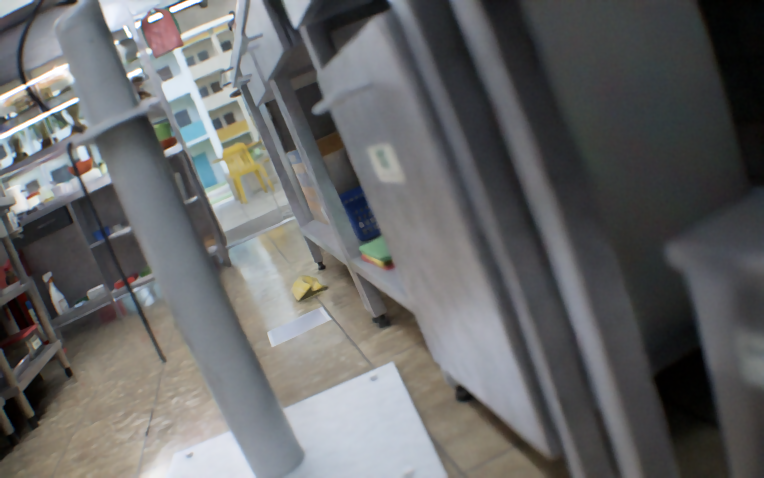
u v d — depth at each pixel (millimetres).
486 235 677
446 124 648
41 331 2882
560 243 520
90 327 4093
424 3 610
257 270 3520
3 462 1951
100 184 3820
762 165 1005
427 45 615
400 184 858
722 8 937
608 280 522
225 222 7720
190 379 2049
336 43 1470
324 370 1653
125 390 2234
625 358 533
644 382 540
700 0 976
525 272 658
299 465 1182
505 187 645
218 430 1539
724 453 746
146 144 1071
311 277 2558
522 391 735
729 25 940
